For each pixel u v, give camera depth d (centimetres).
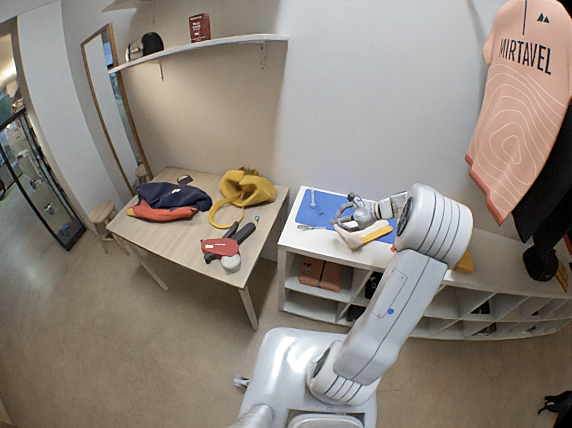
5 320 83.8
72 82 104.8
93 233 192.3
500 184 34.9
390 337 24.7
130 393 88.5
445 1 32.3
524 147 24.6
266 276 162.8
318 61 68.7
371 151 87.1
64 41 76.1
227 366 113.1
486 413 52.2
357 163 93.5
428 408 76.6
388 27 50.1
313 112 84.4
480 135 46.3
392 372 102.8
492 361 82.7
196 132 110.6
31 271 142.3
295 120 89.6
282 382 40.1
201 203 102.0
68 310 123.0
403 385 94.3
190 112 102.4
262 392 38.3
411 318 23.5
